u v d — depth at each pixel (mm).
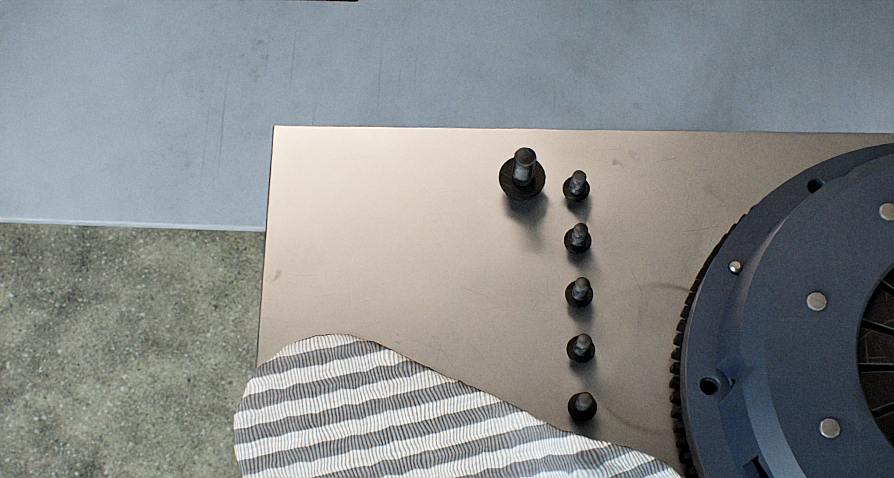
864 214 562
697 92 1379
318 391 606
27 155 1351
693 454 576
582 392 585
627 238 639
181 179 1340
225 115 1369
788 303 546
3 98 1377
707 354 581
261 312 624
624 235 640
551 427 581
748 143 659
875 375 539
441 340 619
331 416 601
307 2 1423
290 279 631
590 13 1417
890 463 520
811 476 518
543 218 643
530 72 1388
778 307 545
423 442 596
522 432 591
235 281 1540
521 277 631
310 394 605
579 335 595
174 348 1508
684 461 588
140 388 1489
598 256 635
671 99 1376
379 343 618
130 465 1455
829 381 533
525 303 626
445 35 1406
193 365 1500
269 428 599
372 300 627
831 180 579
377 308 625
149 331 1516
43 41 1404
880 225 560
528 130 662
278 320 623
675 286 629
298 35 1406
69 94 1379
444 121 1366
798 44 1401
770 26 1410
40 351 1507
